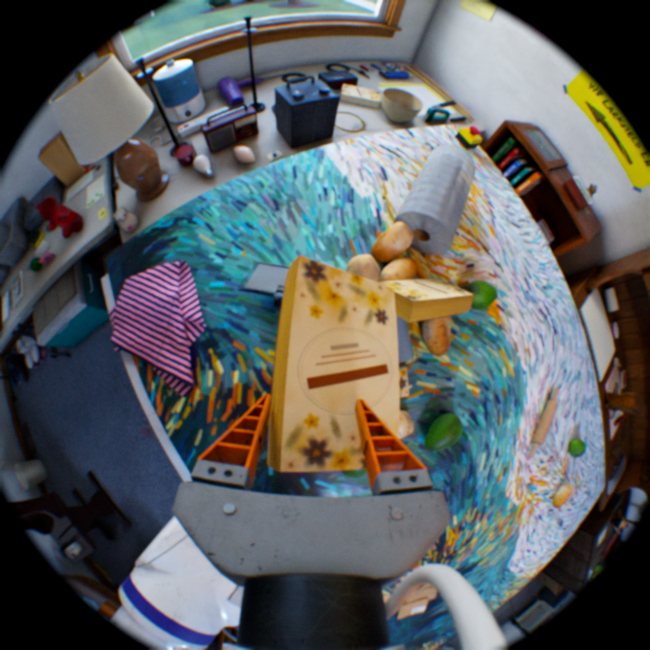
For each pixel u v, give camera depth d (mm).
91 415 1170
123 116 318
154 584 154
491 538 503
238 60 688
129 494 1130
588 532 683
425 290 458
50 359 1156
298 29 608
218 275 520
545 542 517
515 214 657
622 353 728
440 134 669
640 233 459
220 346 501
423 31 716
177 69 482
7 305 516
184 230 524
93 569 846
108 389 1220
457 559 484
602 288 746
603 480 589
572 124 506
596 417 611
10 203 434
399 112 745
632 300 607
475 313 579
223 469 111
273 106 780
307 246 551
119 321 466
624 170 395
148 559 174
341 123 800
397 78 917
